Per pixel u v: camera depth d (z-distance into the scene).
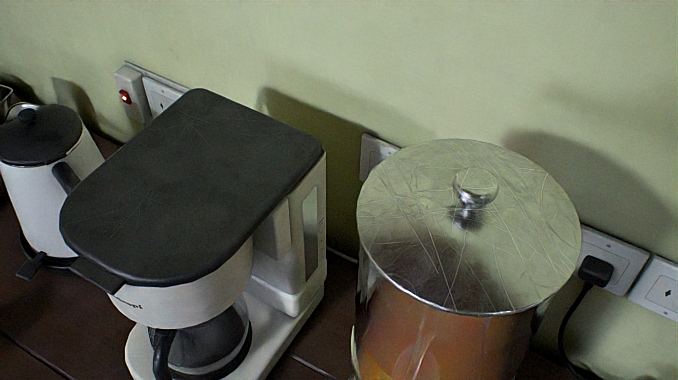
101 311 0.930
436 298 0.454
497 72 0.647
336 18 0.712
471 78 0.669
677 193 0.630
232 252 0.613
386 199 0.507
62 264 0.966
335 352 0.893
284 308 0.867
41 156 0.831
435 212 0.487
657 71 0.559
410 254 0.472
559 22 0.577
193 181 0.665
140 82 0.989
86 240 0.613
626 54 0.563
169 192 0.655
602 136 0.632
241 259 0.661
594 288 0.782
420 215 0.488
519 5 0.586
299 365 0.879
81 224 0.626
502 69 0.642
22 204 0.883
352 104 0.791
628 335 0.806
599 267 0.716
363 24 0.698
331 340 0.905
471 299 0.453
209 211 0.639
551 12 0.574
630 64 0.568
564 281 0.467
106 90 1.091
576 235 0.494
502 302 0.452
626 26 0.547
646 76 0.567
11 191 0.876
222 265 0.627
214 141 0.705
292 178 0.672
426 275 0.463
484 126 0.703
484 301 0.452
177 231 0.622
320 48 0.756
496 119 0.688
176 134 0.711
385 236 0.485
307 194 0.721
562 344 0.845
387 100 0.755
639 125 0.603
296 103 0.847
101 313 0.927
